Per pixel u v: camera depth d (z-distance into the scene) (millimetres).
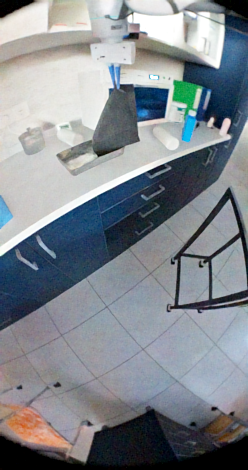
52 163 530
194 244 1348
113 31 124
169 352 849
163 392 639
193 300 1072
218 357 767
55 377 681
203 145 687
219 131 868
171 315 1015
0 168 544
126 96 384
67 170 497
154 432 215
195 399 545
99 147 533
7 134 516
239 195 455
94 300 1074
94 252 843
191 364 770
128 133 515
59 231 518
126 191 615
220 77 553
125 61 239
